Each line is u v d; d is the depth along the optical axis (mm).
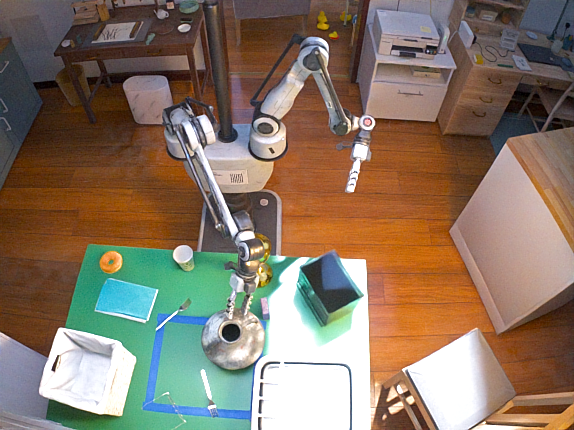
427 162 2940
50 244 2524
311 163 2914
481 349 1741
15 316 2233
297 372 1410
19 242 2524
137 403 1365
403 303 2345
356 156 1508
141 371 1432
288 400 1353
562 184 1684
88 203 2708
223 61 1400
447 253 2527
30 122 3039
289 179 2833
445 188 2812
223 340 1347
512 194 1896
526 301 1910
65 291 2345
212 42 1314
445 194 2783
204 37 2974
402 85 2839
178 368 1445
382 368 2135
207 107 1296
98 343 1329
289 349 1495
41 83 3365
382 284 2412
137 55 2588
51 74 3299
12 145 2814
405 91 2885
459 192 2795
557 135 1864
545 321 2254
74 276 2404
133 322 1537
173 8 2717
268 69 3500
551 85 2534
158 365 1448
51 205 2696
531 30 2786
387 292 2384
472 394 1627
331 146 3006
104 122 3144
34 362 1815
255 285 1287
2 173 2701
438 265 2481
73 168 2880
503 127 3176
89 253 1699
